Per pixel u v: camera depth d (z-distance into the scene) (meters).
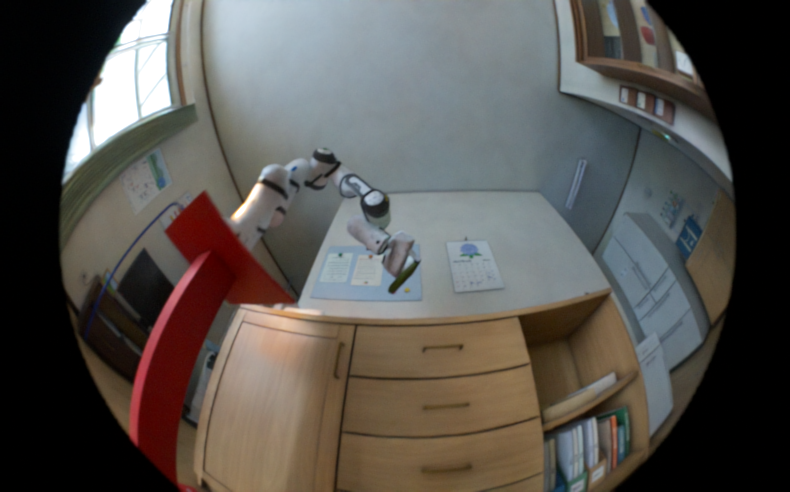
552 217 1.671
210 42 0.921
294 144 1.866
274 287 0.418
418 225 1.732
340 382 0.465
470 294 1.161
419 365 0.499
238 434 0.271
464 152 1.882
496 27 1.058
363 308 1.151
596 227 2.325
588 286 1.023
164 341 0.170
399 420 0.376
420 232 1.658
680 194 0.693
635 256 1.256
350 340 0.573
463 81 1.450
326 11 1.021
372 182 2.139
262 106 1.575
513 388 0.397
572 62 0.953
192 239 0.340
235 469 0.155
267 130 1.747
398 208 1.964
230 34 0.950
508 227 1.614
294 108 1.626
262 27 1.010
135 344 0.474
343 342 0.567
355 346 0.556
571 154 1.722
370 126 1.766
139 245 0.771
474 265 1.322
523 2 0.792
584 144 1.610
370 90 1.550
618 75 0.495
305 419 0.369
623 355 0.363
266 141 1.825
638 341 1.211
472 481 0.204
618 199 1.958
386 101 1.614
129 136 0.469
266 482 0.161
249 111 1.588
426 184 2.129
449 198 2.044
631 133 1.301
